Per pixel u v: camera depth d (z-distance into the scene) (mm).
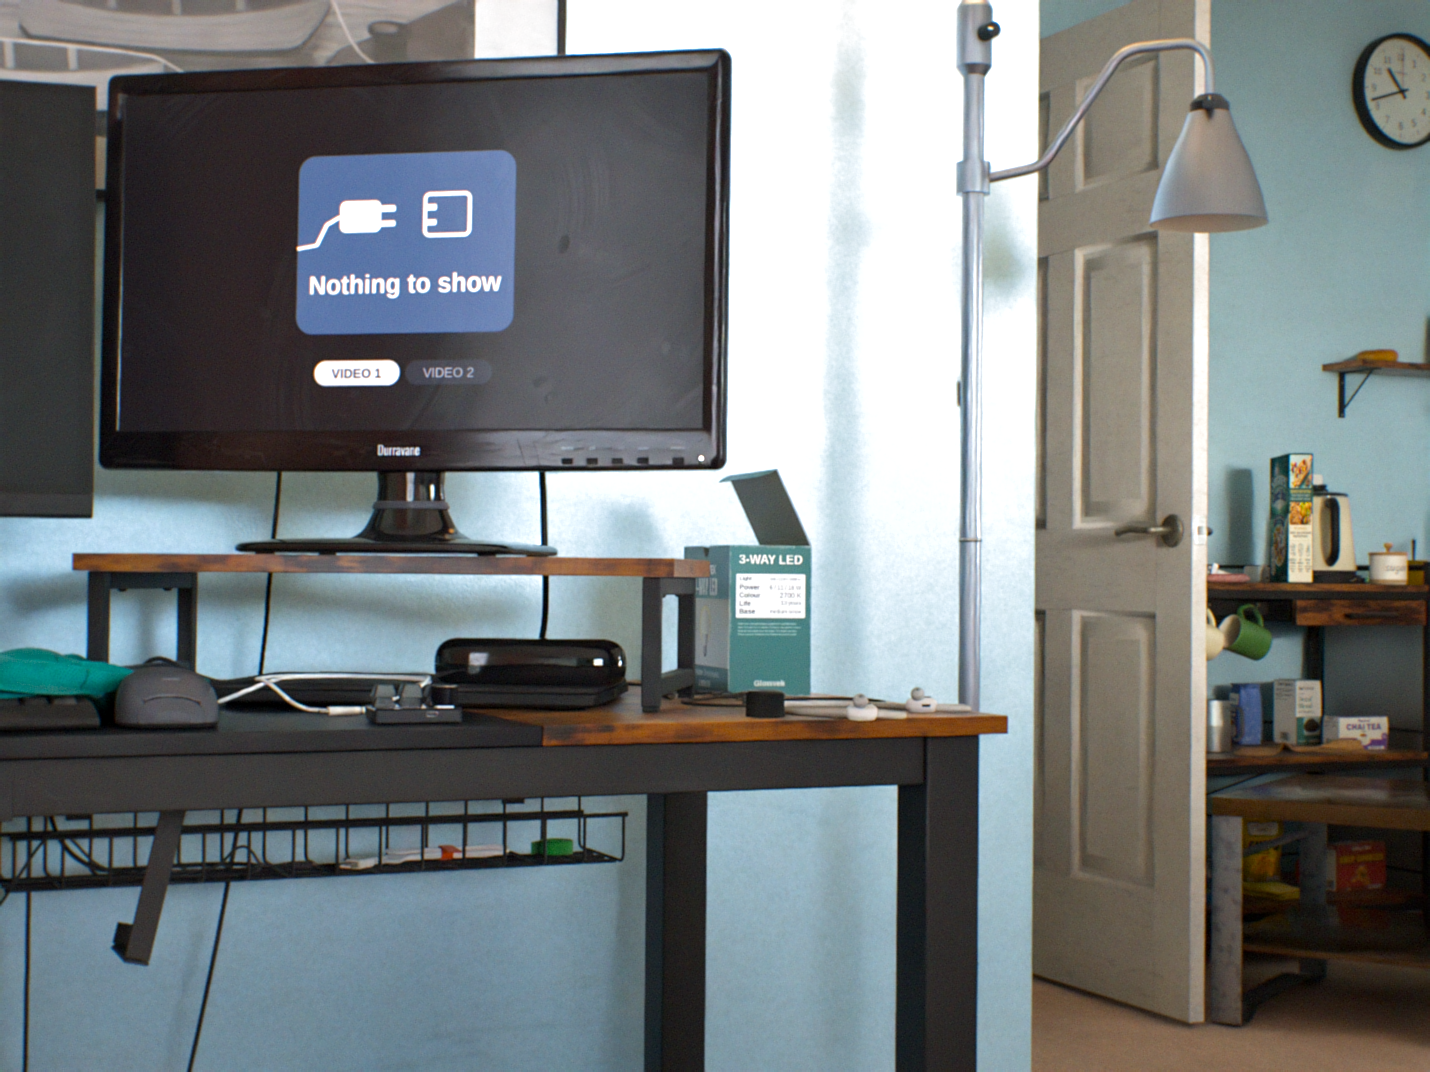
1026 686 2487
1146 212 4193
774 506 1997
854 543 2393
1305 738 5073
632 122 1766
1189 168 2053
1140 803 4182
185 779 1436
